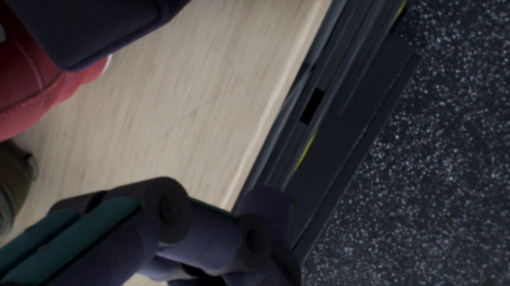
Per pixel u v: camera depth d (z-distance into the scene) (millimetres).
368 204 1780
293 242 1084
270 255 172
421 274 1828
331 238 1882
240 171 384
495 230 1677
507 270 1721
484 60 1480
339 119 1247
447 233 1733
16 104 325
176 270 177
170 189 155
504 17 1420
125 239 145
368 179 1742
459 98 1544
